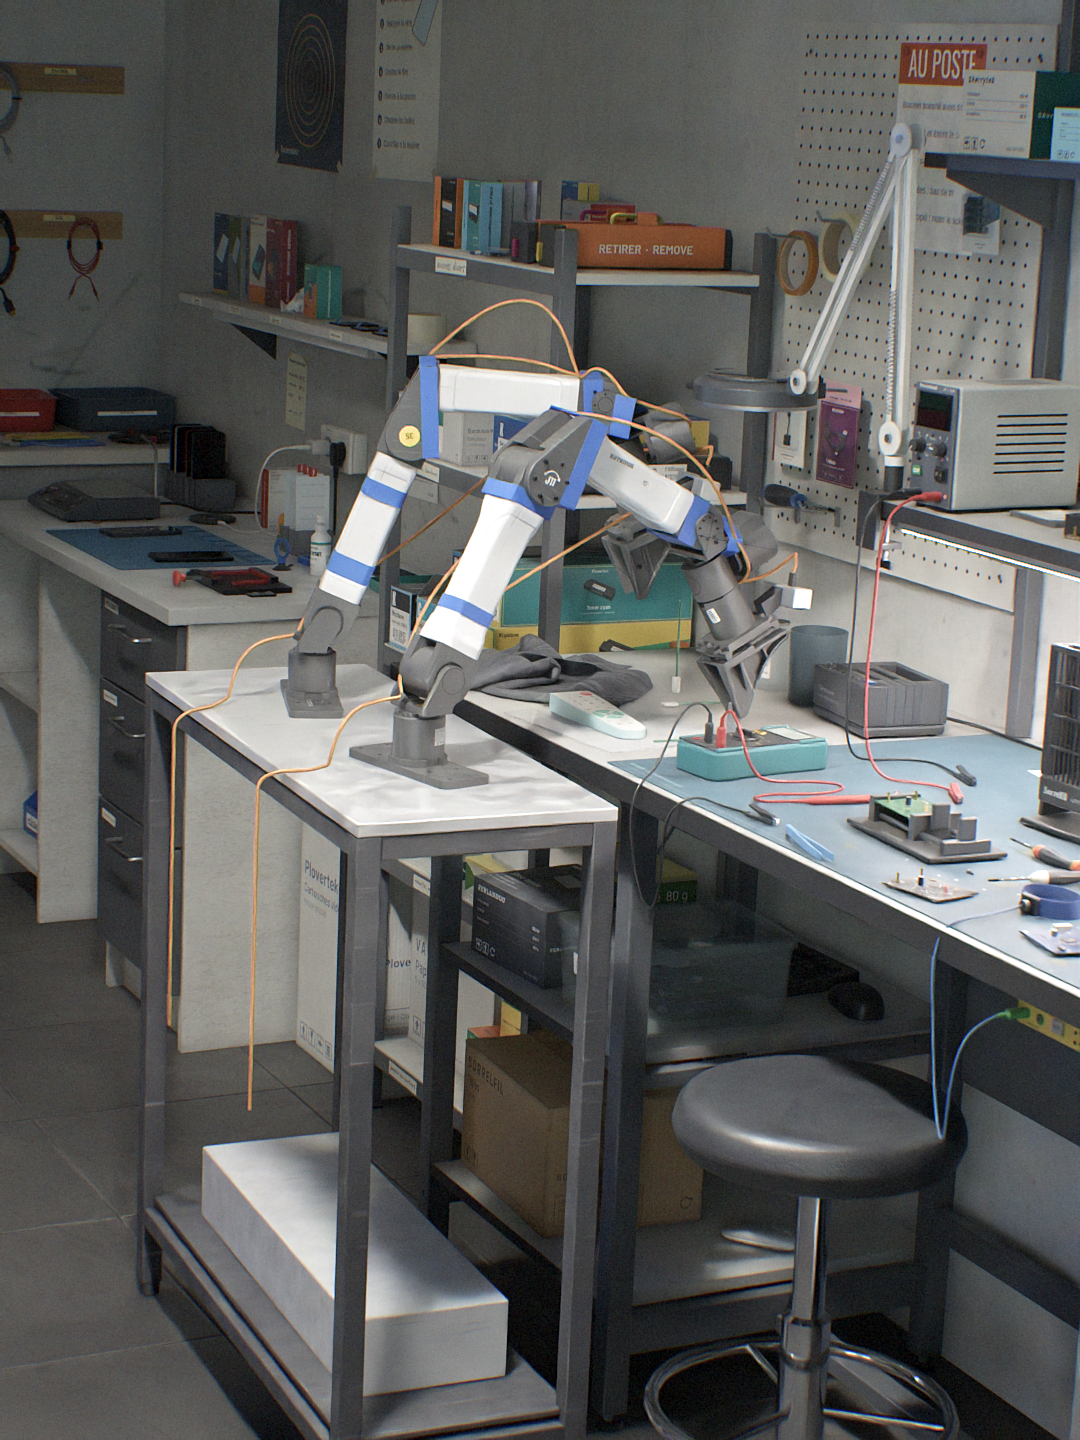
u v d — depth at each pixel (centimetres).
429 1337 353.3
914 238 354.2
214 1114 486.6
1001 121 345.4
